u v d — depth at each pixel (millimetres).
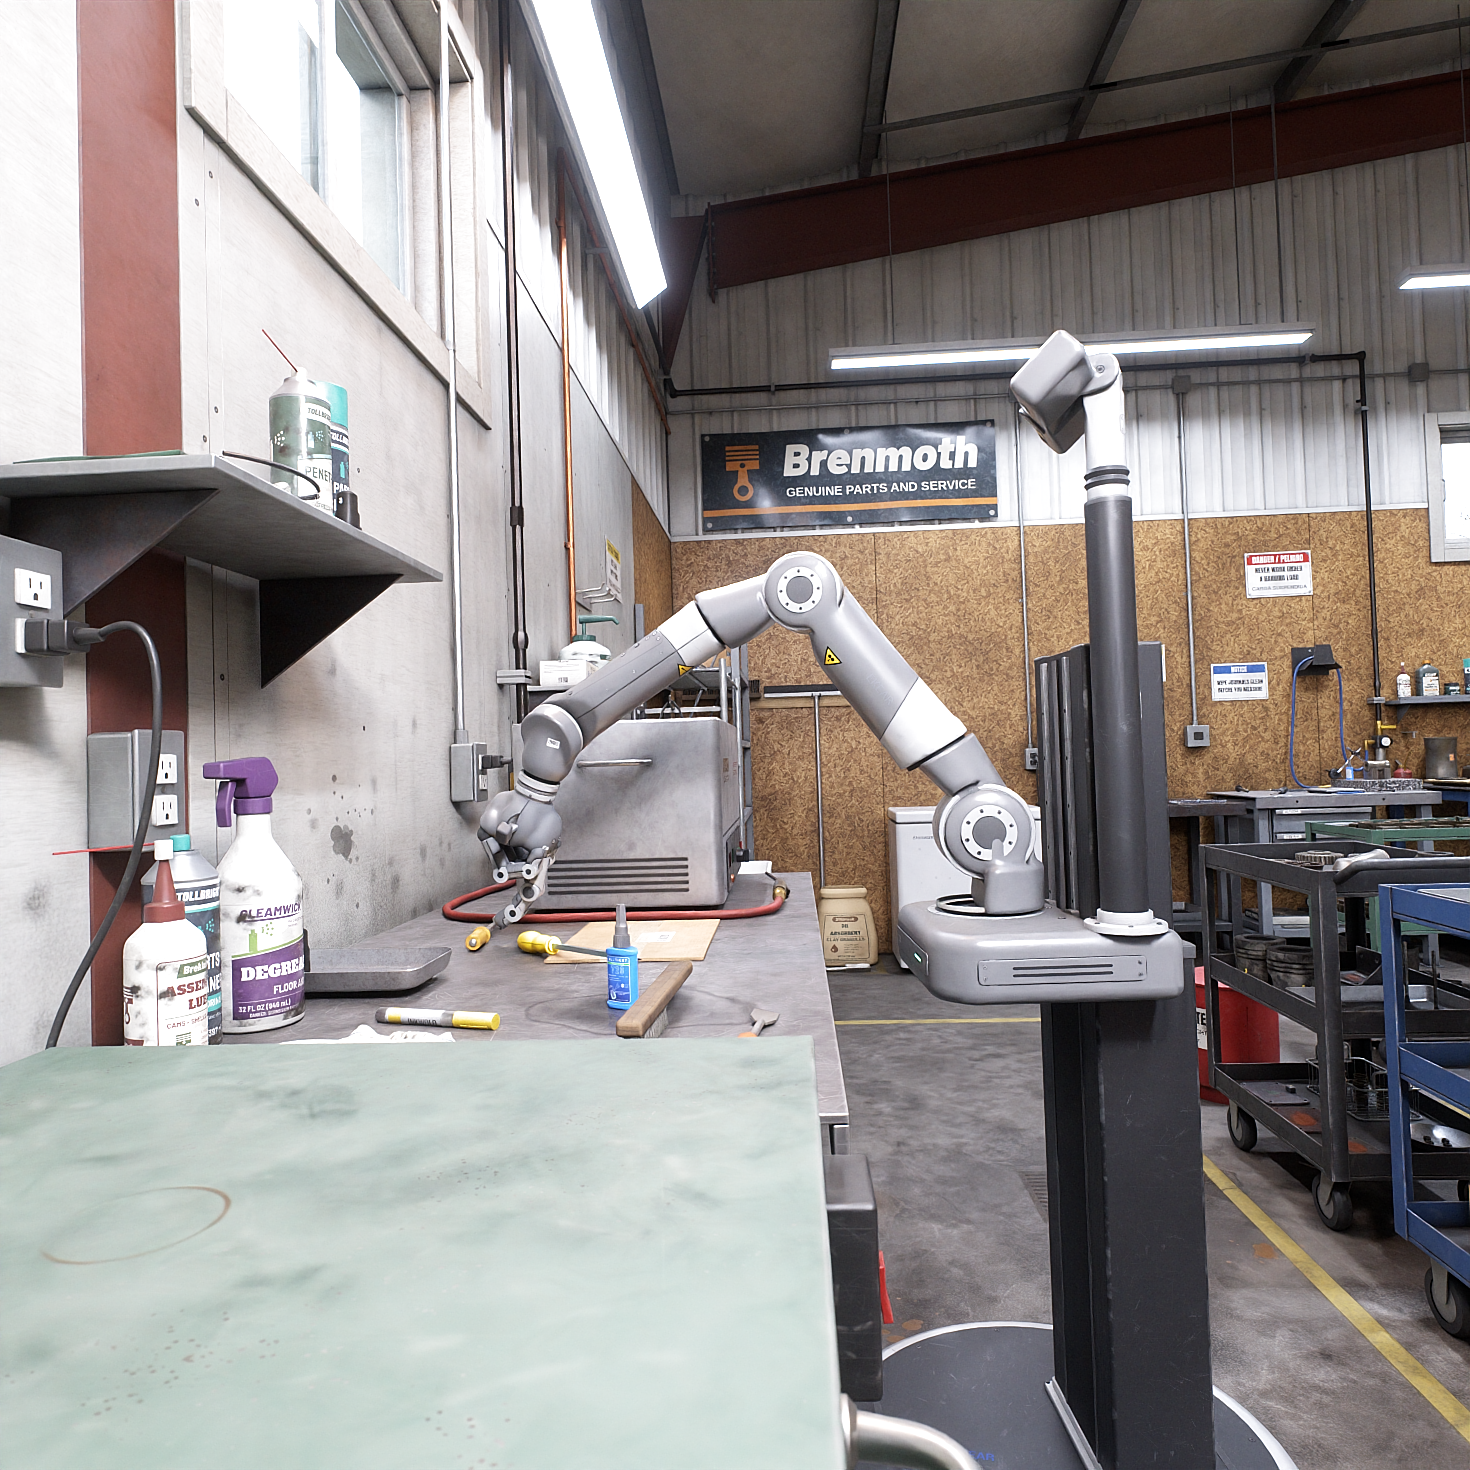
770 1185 465
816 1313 357
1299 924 5125
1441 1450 1603
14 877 850
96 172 982
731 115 5151
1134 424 5646
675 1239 415
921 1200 2553
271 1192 474
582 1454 288
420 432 1843
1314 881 2277
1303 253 5627
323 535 1025
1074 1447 1266
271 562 1149
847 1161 663
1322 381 5605
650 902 1669
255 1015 998
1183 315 5658
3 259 860
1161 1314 1163
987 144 5738
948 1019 4246
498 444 2347
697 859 1666
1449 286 5575
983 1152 2844
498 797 1406
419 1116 571
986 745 5655
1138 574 5626
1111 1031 1171
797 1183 466
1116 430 1123
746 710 5178
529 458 2630
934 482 5689
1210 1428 1160
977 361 5728
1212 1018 2875
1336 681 5545
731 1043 697
